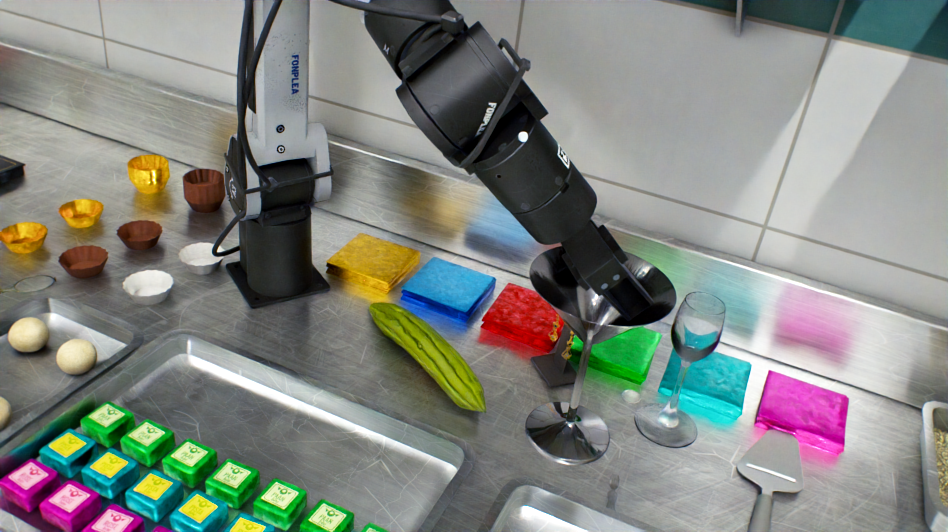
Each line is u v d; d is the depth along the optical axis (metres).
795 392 0.788
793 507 0.676
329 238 0.965
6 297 0.791
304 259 0.837
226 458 0.642
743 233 0.830
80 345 0.694
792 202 0.794
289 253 0.818
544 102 0.854
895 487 0.712
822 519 0.668
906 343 0.789
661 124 0.813
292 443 0.665
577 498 0.617
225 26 0.980
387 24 0.513
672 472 0.695
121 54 1.072
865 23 0.696
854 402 0.812
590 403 0.761
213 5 0.973
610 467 0.692
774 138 0.773
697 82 0.779
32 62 1.119
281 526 0.586
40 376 0.696
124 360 0.715
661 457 0.710
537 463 0.685
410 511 0.619
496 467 0.675
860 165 0.752
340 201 1.004
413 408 0.726
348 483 0.636
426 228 0.968
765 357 0.861
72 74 1.097
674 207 0.848
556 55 0.825
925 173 0.731
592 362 0.804
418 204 0.956
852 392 0.826
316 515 0.582
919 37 0.684
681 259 0.848
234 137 0.748
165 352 0.722
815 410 0.767
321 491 0.625
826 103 0.739
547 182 0.533
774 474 0.701
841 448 0.733
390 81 0.920
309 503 0.614
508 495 0.611
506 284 0.924
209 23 0.988
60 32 1.100
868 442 0.761
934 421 0.772
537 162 0.524
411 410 0.723
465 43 0.486
